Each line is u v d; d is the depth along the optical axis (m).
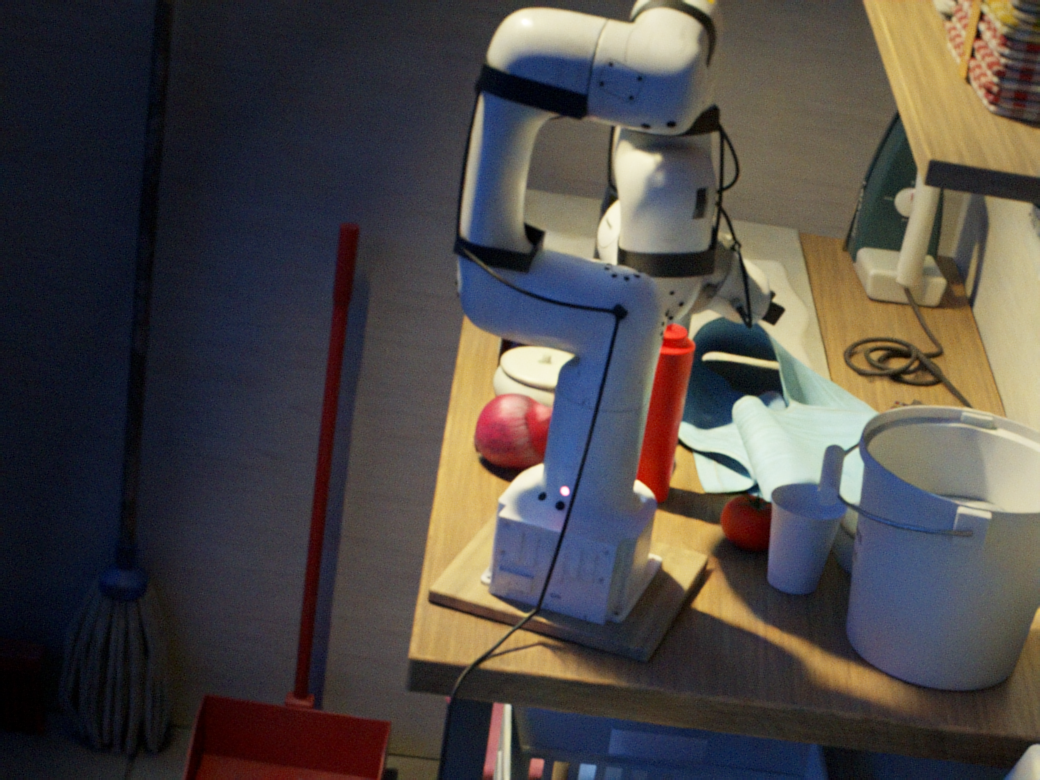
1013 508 2.140
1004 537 1.978
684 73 1.849
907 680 2.064
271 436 3.162
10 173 2.958
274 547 3.243
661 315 1.965
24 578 3.240
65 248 3.012
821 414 2.430
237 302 3.066
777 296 2.774
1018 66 1.879
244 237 3.023
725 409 2.482
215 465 3.177
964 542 1.959
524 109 1.872
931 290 2.855
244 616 3.293
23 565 3.230
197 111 2.937
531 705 1.977
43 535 3.210
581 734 2.721
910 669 2.057
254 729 3.300
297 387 3.130
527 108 1.872
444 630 1.993
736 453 2.346
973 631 2.032
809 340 2.678
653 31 1.864
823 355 2.648
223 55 2.905
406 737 3.406
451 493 2.211
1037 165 1.805
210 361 3.103
